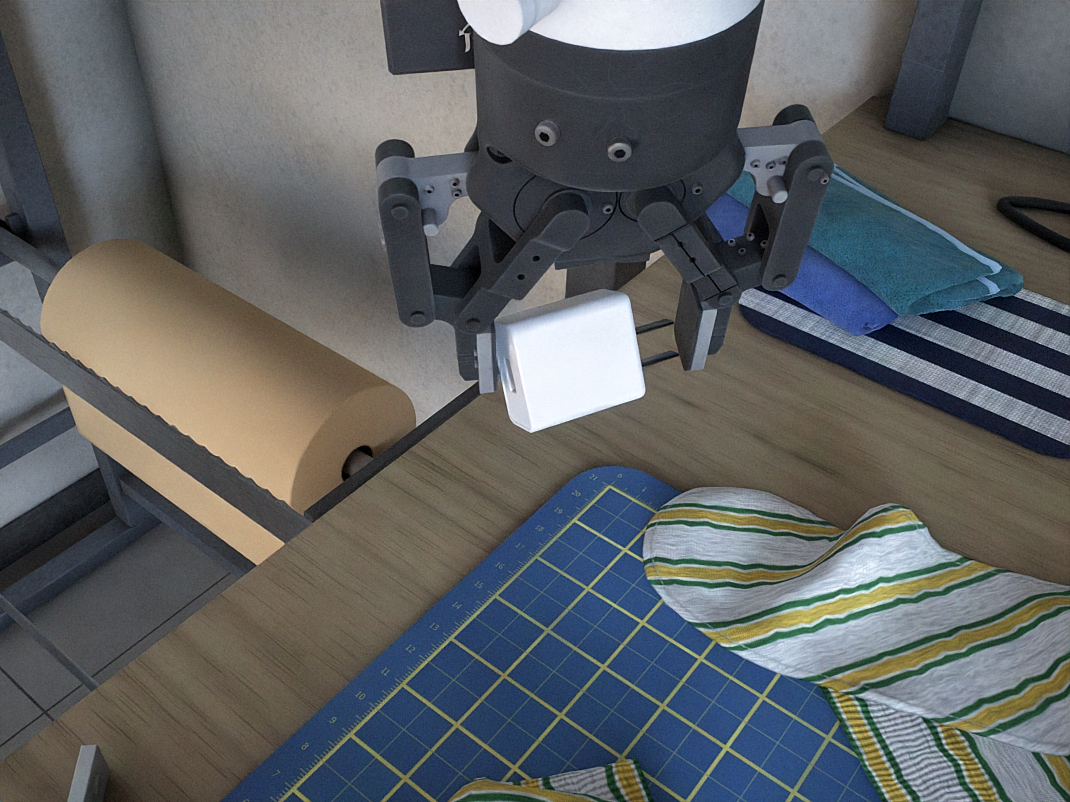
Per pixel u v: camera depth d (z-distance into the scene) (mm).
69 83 1304
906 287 509
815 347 519
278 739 349
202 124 1346
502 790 308
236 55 1224
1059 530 432
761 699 363
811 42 770
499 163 293
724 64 251
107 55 1329
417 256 316
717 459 459
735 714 358
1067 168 676
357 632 383
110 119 1371
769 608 381
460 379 1275
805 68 784
